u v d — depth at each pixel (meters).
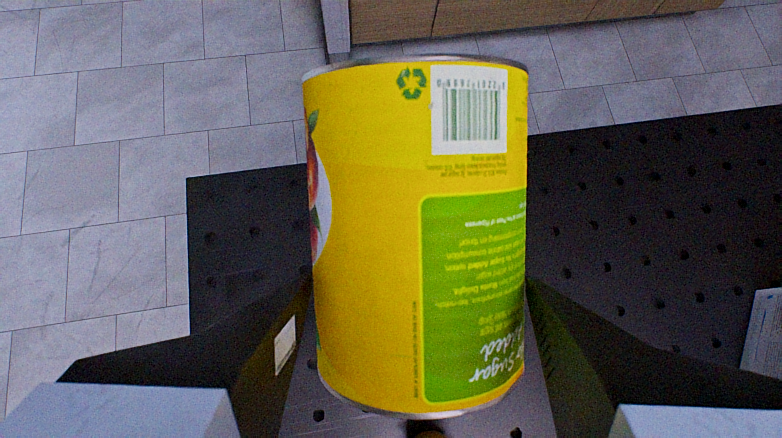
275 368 0.106
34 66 1.521
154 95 1.515
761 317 0.470
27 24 1.570
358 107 0.113
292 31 1.626
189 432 0.071
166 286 1.325
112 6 1.613
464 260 0.116
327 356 0.135
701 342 0.473
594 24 1.716
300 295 0.128
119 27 1.588
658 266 0.496
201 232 0.478
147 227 1.376
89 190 1.401
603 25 1.717
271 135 1.495
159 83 1.530
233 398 0.081
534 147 0.533
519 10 1.474
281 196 0.495
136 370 0.086
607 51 1.681
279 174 0.503
